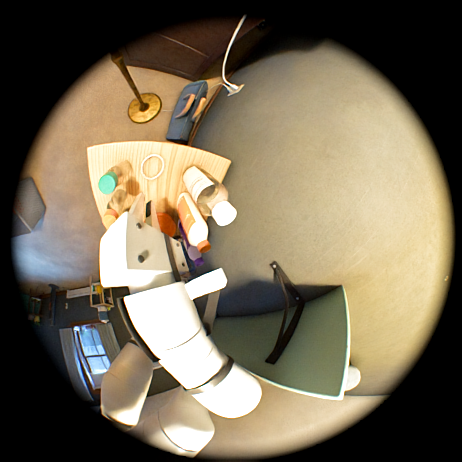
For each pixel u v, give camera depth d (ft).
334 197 0.377
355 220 0.291
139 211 0.281
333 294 0.380
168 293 0.200
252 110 0.514
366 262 0.230
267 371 0.168
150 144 0.341
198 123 1.336
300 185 0.533
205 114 1.138
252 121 0.588
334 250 0.428
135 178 0.453
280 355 0.244
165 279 0.237
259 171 0.740
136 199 0.292
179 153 0.546
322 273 0.498
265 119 0.491
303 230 0.586
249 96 0.407
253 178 0.802
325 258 0.481
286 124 0.398
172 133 1.090
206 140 1.241
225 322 1.361
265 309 0.935
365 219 0.229
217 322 1.570
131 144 0.236
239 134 0.760
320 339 0.181
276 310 0.824
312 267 0.558
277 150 0.563
